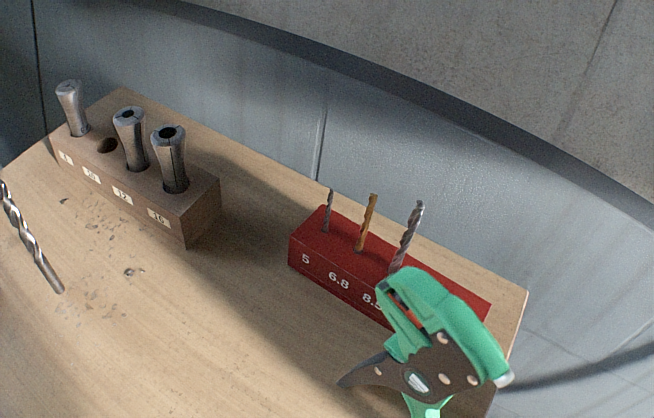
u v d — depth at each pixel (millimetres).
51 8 616
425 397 224
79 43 630
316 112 458
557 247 392
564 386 513
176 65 530
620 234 340
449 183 422
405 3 329
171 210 364
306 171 525
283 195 460
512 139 354
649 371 406
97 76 660
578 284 402
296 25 399
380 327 366
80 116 404
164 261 384
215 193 403
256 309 364
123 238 395
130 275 367
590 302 406
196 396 302
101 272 364
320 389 321
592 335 430
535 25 281
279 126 501
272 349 341
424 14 327
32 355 293
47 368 289
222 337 342
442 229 465
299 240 366
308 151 501
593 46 263
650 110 261
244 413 299
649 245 325
